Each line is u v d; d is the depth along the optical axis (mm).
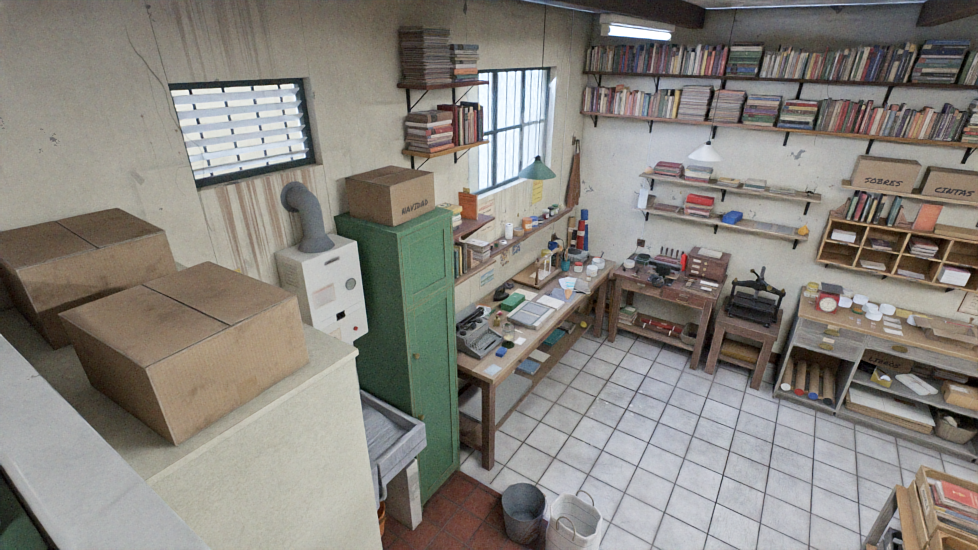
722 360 4785
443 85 2636
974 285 3510
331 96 2313
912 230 3551
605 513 3187
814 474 3502
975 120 3193
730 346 4609
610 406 4147
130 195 1712
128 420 1064
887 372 3936
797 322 3945
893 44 3427
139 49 1628
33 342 1337
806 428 3931
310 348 1326
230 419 1070
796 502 3282
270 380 1165
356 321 2546
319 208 2237
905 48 3252
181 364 961
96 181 1619
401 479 2885
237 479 1110
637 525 3109
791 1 3348
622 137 4766
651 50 4152
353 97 2423
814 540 3028
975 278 3528
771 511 3216
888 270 3774
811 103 3663
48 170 1508
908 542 2347
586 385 4403
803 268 4281
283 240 2288
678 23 3403
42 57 1433
